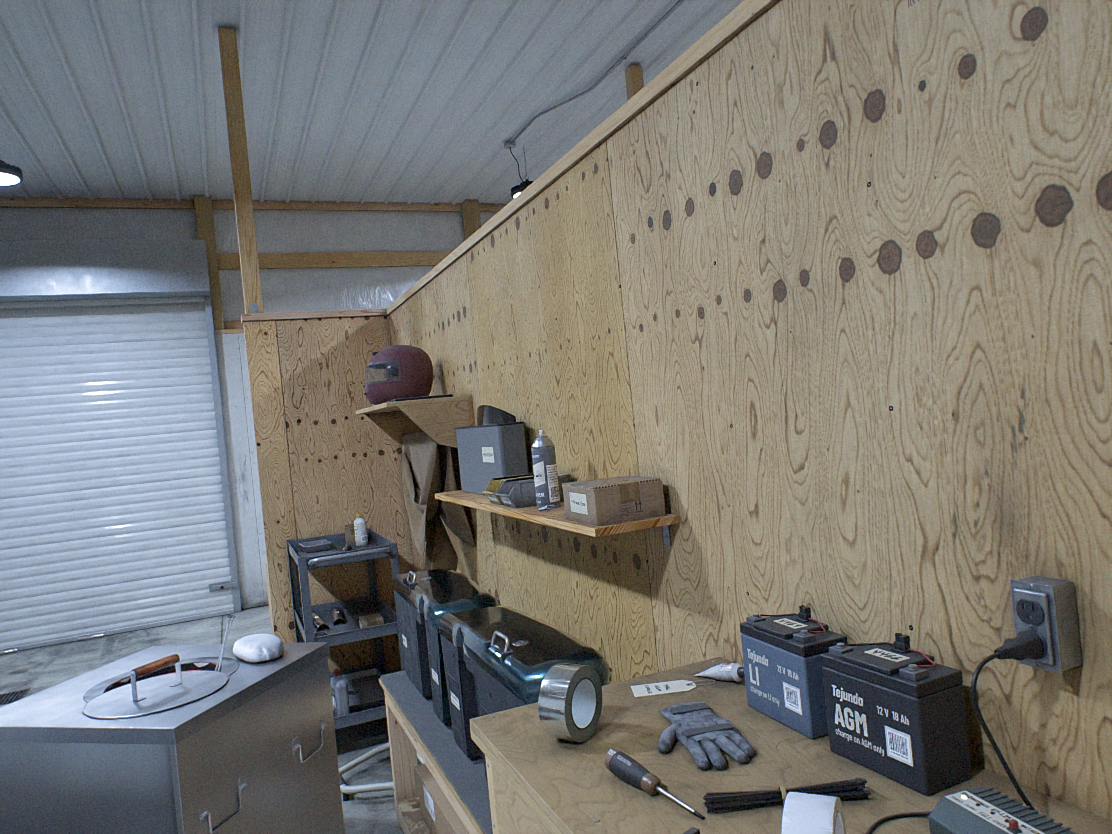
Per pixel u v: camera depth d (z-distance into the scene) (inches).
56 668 221.66
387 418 148.14
